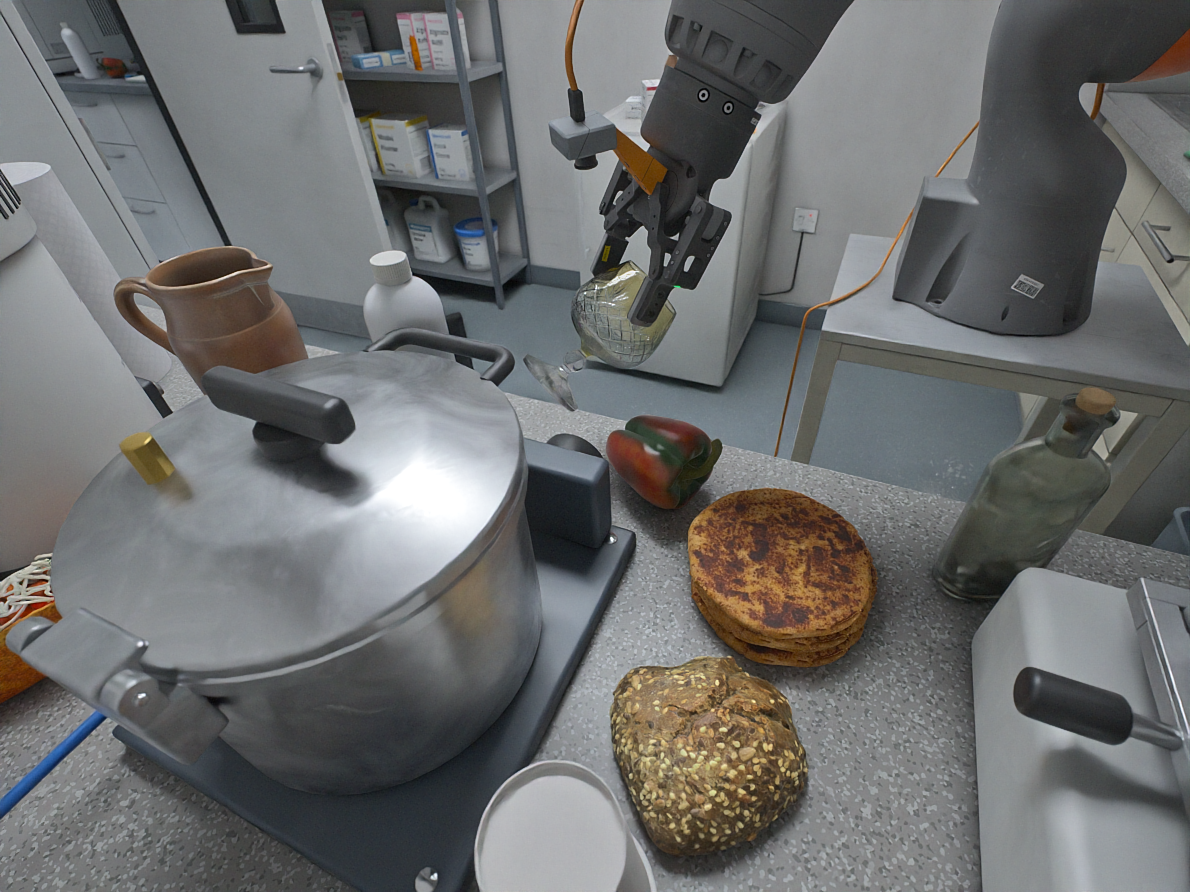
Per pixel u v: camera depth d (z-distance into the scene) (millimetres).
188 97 2072
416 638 257
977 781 324
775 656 392
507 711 358
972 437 1898
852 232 2157
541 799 242
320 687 245
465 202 2765
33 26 2495
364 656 235
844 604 386
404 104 2575
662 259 422
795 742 335
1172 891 219
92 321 480
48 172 570
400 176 2531
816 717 368
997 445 1864
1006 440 1881
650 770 320
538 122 2380
